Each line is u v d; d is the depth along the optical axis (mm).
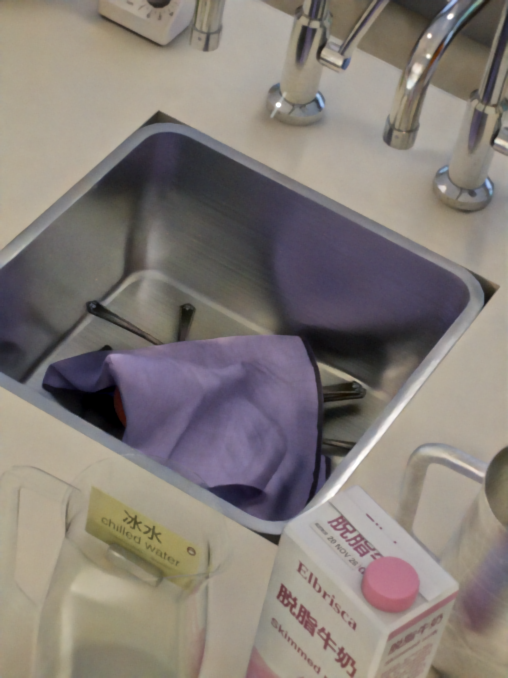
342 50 1677
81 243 1677
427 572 1168
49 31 1773
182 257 1794
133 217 1755
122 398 1604
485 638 1283
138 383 1600
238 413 1660
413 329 1691
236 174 1697
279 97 1731
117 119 1702
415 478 1312
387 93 1783
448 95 1795
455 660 1316
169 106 1725
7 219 1595
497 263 1645
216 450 1644
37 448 1431
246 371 1708
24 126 1678
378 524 1188
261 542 1402
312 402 1711
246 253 1746
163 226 1780
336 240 1679
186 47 1787
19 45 1753
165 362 1629
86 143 1674
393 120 1420
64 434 1444
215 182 1716
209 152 1699
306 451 1682
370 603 1145
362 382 1760
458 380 1543
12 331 1636
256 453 1647
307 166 1696
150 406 1607
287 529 1177
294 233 1700
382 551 1172
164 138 1706
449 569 1300
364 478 1458
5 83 1713
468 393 1535
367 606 1143
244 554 1392
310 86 1715
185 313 1772
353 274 1691
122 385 1599
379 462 1471
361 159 1713
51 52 1753
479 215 1685
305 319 1755
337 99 1767
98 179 1644
